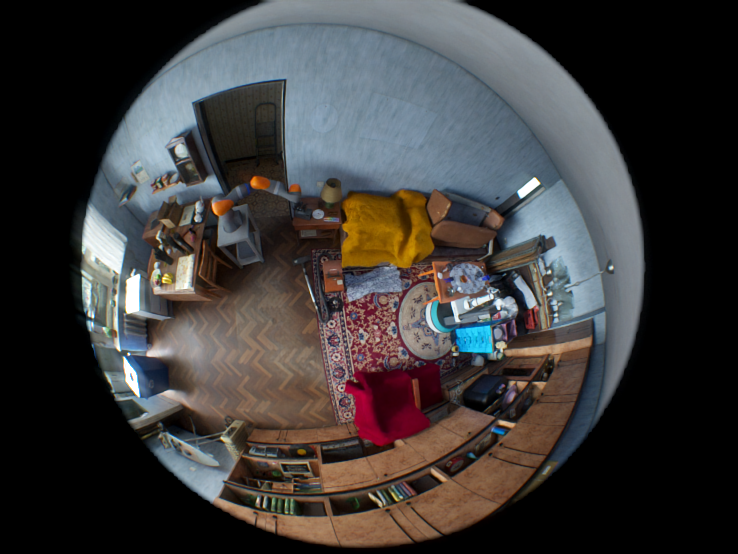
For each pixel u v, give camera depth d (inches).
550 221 87.70
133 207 31.46
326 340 83.30
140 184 26.29
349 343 85.68
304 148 56.46
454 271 94.31
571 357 36.45
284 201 103.82
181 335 57.94
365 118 48.12
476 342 87.60
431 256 100.62
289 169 64.74
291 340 78.81
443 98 38.56
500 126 44.90
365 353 85.79
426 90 36.29
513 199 149.70
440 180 84.74
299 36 13.45
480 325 91.30
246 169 104.92
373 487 21.05
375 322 93.01
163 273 43.21
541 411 23.37
